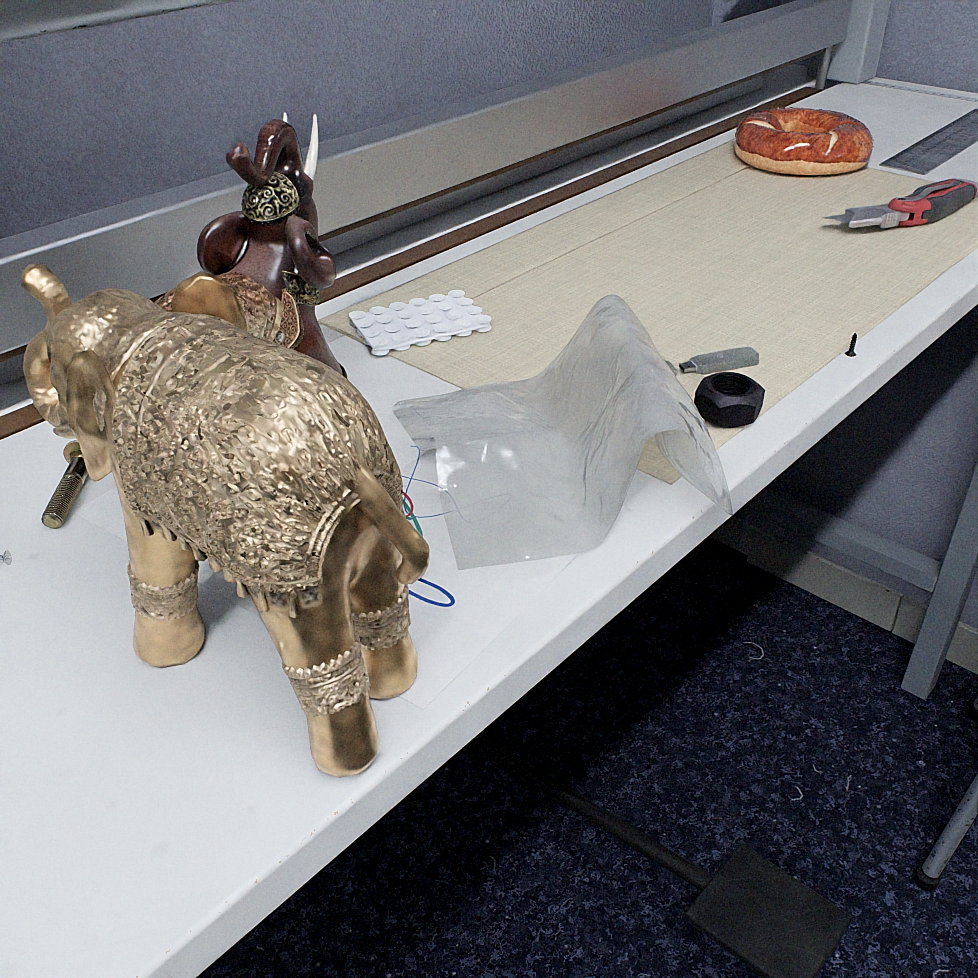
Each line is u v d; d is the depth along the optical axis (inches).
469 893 49.92
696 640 64.23
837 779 55.18
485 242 31.72
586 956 47.15
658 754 56.81
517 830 52.87
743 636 64.46
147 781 14.76
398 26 38.75
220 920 13.13
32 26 18.71
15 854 13.79
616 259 30.33
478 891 50.01
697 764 56.18
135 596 15.68
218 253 19.99
